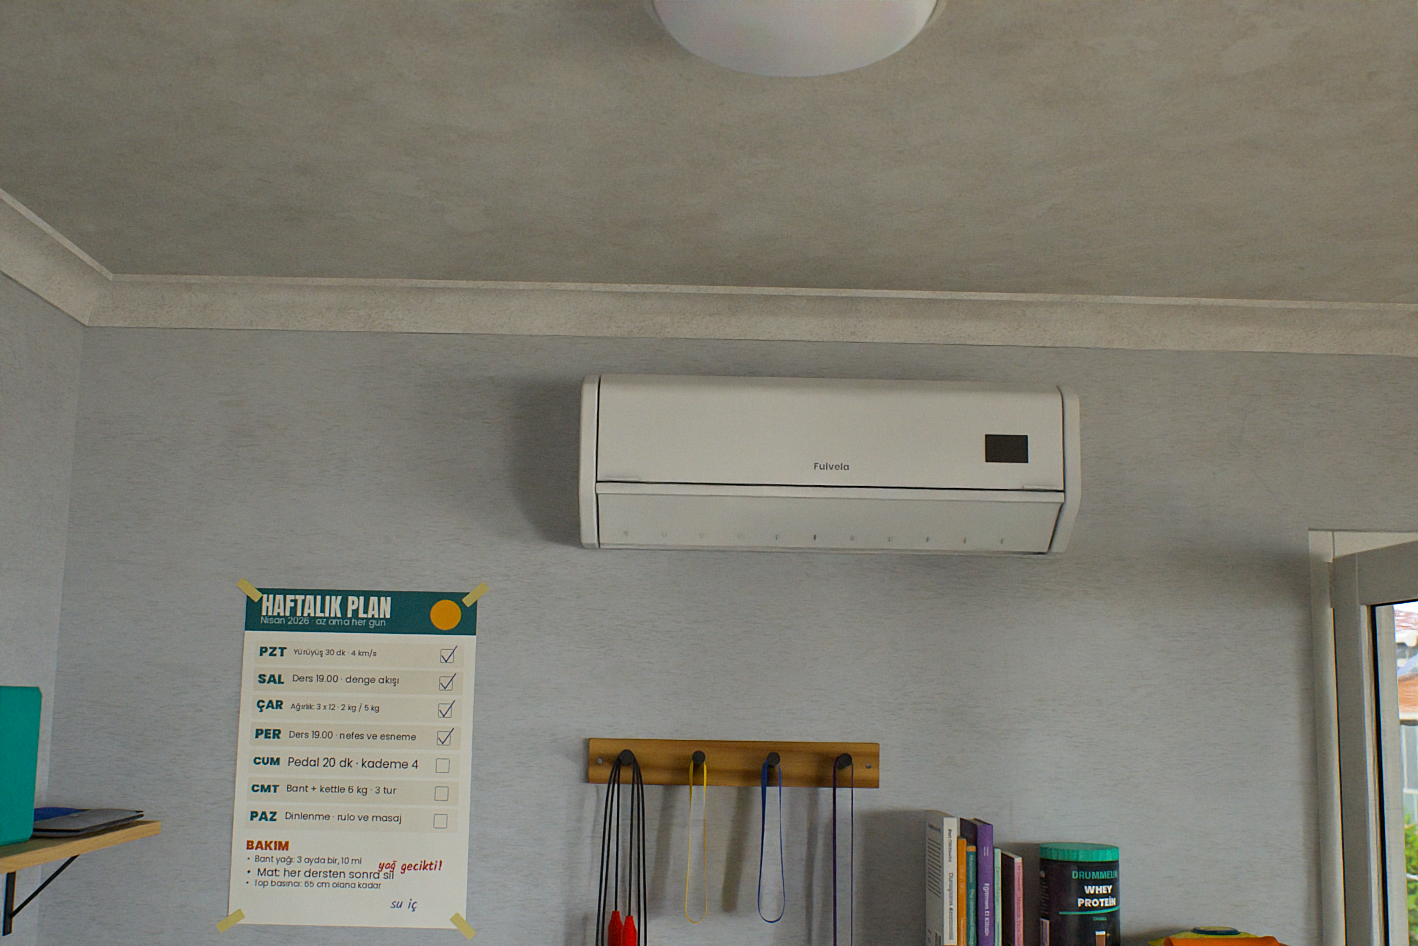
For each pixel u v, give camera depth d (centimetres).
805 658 268.3
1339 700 269.2
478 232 241.7
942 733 266.8
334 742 264.3
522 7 162.1
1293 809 265.8
